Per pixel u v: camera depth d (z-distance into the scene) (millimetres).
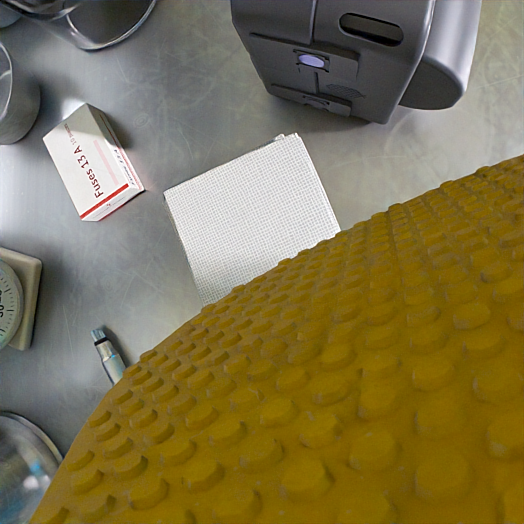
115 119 242
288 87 162
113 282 254
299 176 175
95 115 231
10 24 276
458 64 105
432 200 55
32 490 273
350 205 181
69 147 237
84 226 261
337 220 185
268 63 140
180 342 58
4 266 254
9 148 288
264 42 121
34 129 275
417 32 85
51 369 286
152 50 225
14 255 280
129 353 252
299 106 188
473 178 53
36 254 283
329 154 184
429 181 160
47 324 284
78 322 270
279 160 179
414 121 160
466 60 106
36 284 278
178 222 208
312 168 181
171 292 235
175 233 230
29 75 256
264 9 107
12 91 230
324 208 171
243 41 131
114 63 239
